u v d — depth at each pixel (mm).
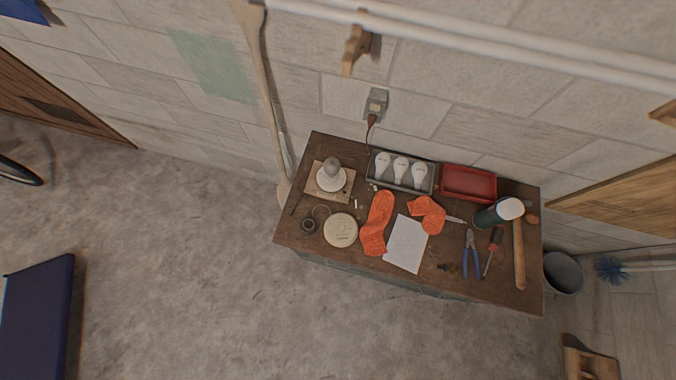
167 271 1619
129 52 912
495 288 853
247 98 973
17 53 1134
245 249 1685
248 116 1098
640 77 430
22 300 1446
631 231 1126
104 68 1053
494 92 663
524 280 847
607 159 773
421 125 854
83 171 1844
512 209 758
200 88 1002
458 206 954
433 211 911
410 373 1465
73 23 851
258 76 761
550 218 1218
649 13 438
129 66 996
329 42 655
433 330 1549
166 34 787
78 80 1214
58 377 1282
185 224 1731
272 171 1640
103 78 1132
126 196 1788
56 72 1194
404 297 1611
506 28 461
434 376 1464
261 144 1316
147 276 1605
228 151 1523
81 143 1925
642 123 630
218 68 860
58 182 1808
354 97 817
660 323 1101
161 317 1525
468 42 449
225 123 1213
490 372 1480
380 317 1565
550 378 1480
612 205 947
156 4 691
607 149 737
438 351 1510
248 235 1718
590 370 1303
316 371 1453
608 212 998
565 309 1543
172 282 1597
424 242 900
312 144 1029
